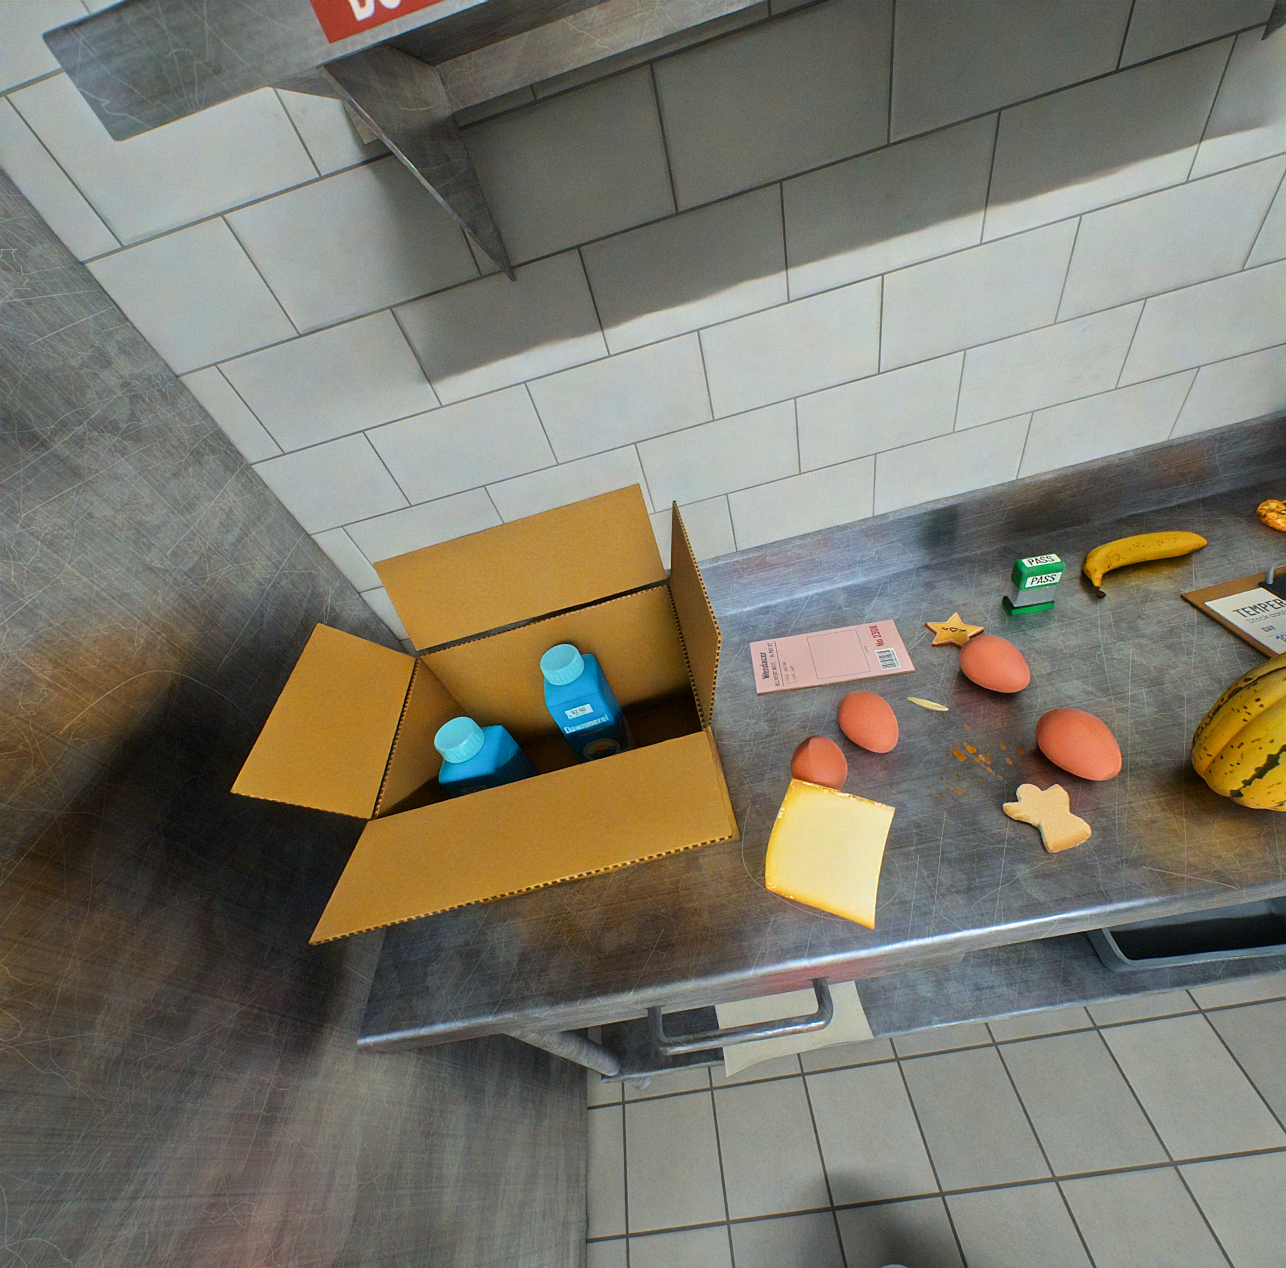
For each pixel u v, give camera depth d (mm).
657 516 727
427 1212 611
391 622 808
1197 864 461
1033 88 468
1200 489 753
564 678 537
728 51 436
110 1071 368
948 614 724
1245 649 587
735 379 613
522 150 464
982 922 469
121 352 499
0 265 420
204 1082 423
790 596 818
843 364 613
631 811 380
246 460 623
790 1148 1055
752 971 486
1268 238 566
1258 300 608
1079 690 600
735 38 431
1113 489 739
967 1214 943
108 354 487
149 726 446
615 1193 1070
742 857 560
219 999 448
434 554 563
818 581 803
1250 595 627
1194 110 489
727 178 490
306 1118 498
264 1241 438
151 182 456
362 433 615
